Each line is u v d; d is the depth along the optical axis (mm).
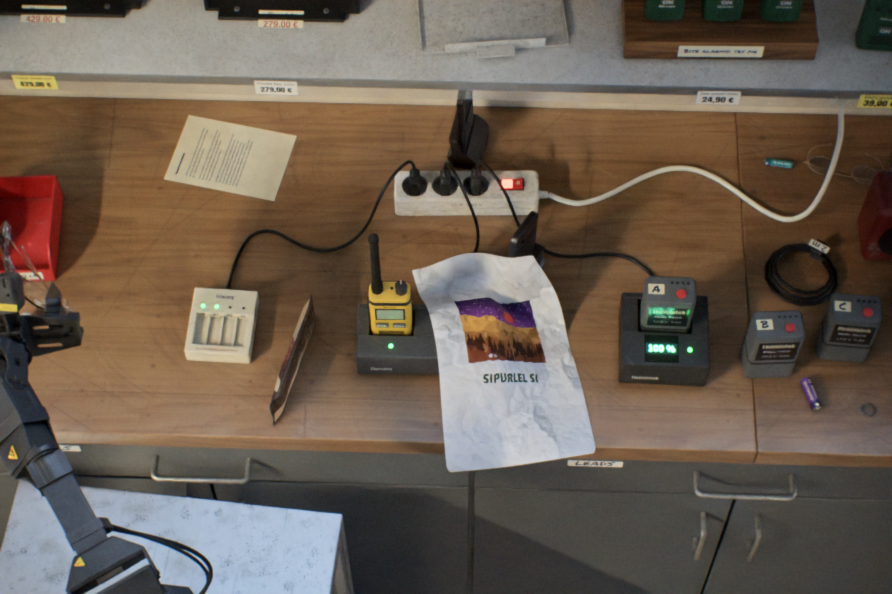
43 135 2662
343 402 2416
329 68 2218
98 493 2466
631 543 2729
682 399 2411
